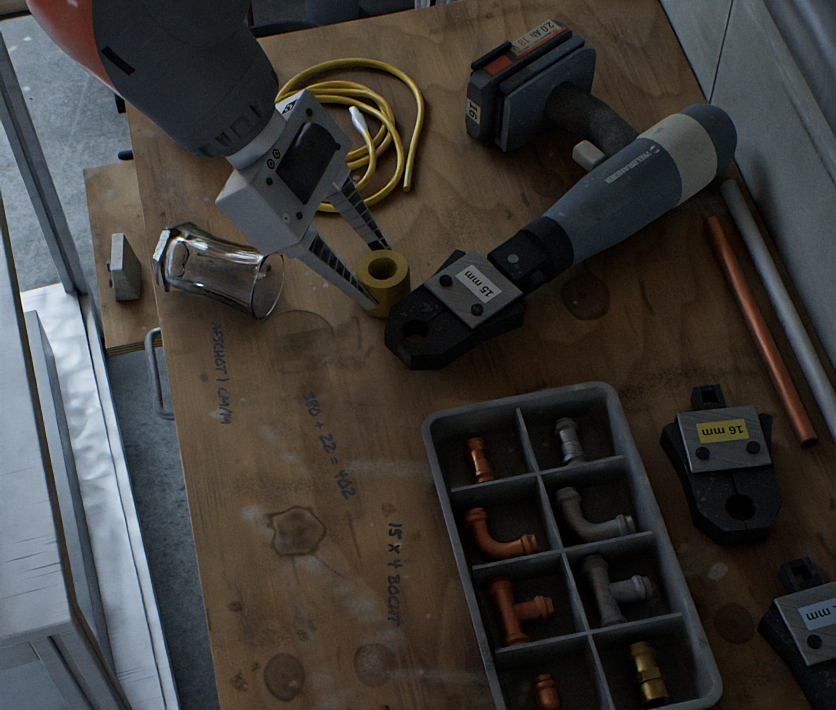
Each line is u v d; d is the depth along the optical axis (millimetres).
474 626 987
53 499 1108
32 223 2489
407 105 1313
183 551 2119
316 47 1363
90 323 2180
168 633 2050
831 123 798
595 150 1204
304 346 1175
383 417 1132
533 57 1222
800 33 817
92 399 2090
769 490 1041
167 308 1207
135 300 1829
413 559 1063
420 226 1235
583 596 1033
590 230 1149
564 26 1237
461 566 1011
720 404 1086
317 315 1190
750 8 1158
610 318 1167
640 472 1041
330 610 1046
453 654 1020
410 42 1357
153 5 932
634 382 1132
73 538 1846
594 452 1097
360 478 1104
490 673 966
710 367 1135
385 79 1333
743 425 1066
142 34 952
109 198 1926
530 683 1001
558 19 1359
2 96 1846
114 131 2594
